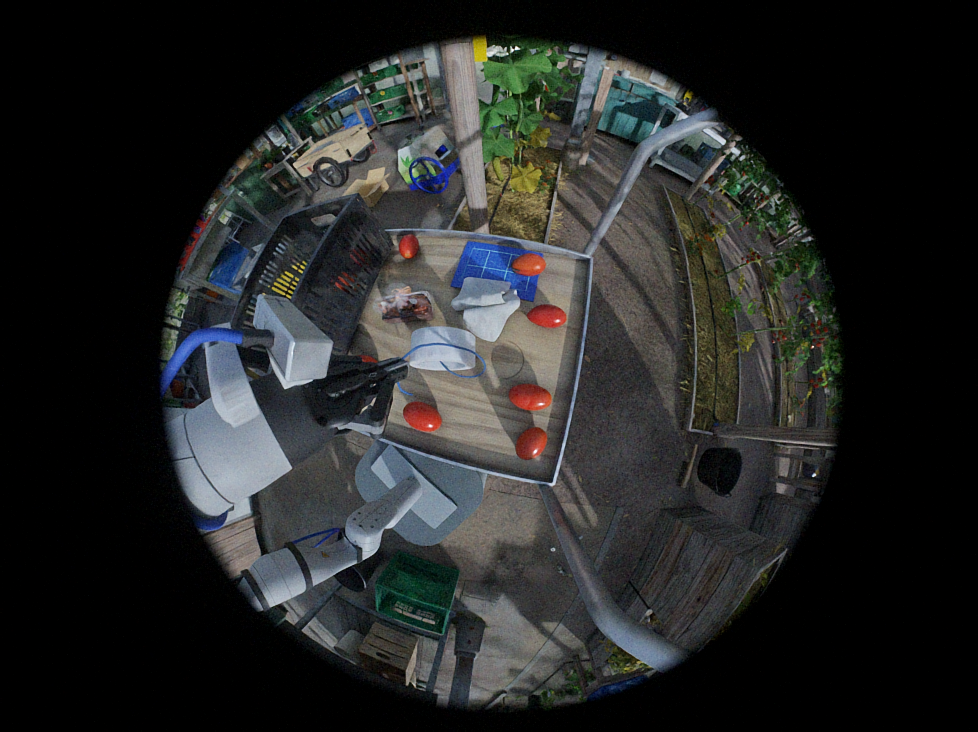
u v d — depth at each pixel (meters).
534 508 0.888
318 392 0.126
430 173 0.987
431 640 0.528
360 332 0.369
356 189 1.071
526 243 0.378
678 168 1.122
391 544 0.853
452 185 1.179
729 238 1.156
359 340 0.366
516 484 0.905
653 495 0.876
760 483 0.823
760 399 0.928
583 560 0.131
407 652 0.407
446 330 0.258
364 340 0.366
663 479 0.887
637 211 1.143
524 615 0.771
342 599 0.562
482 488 0.624
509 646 0.708
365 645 0.349
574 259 0.386
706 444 0.905
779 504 0.567
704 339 0.934
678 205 1.107
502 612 0.778
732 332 0.948
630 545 0.834
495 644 0.714
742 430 0.644
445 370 0.356
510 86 0.255
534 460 0.333
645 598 0.586
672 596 0.453
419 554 0.847
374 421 0.132
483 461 0.334
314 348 0.076
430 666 0.465
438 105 1.395
